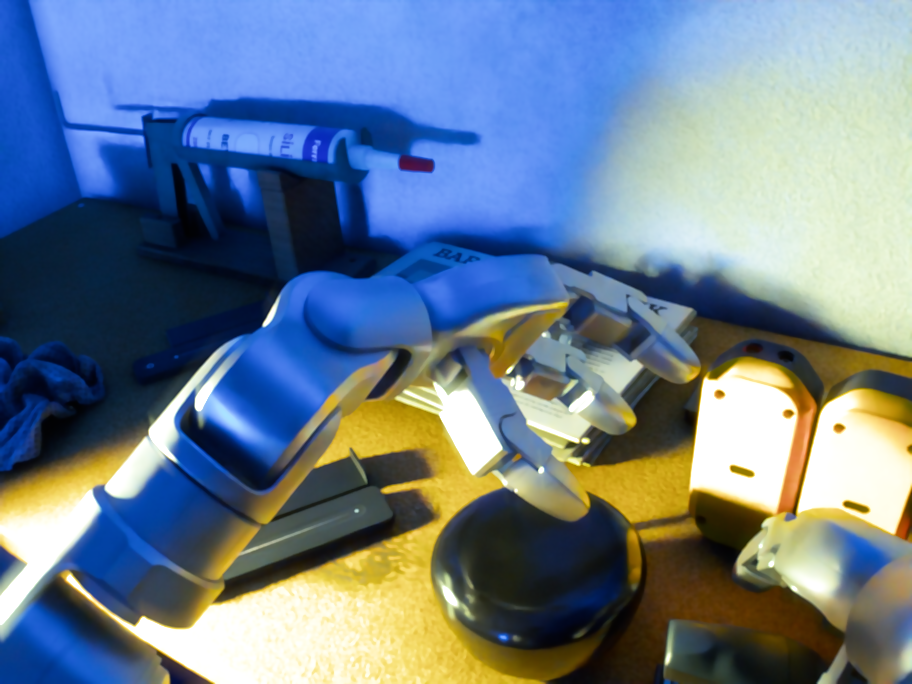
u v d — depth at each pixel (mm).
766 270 682
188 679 1221
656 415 606
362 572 495
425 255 792
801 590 299
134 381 701
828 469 411
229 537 297
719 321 713
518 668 395
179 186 907
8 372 660
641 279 752
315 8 785
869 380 395
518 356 419
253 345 303
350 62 797
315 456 314
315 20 792
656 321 421
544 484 364
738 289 705
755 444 431
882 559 265
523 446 361
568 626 379
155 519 284
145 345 753
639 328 434
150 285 863
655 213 711
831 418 400
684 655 361
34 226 1054
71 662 266
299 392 301
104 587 275
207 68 902
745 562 390
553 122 718
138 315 806
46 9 999
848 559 278
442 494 552
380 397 378
